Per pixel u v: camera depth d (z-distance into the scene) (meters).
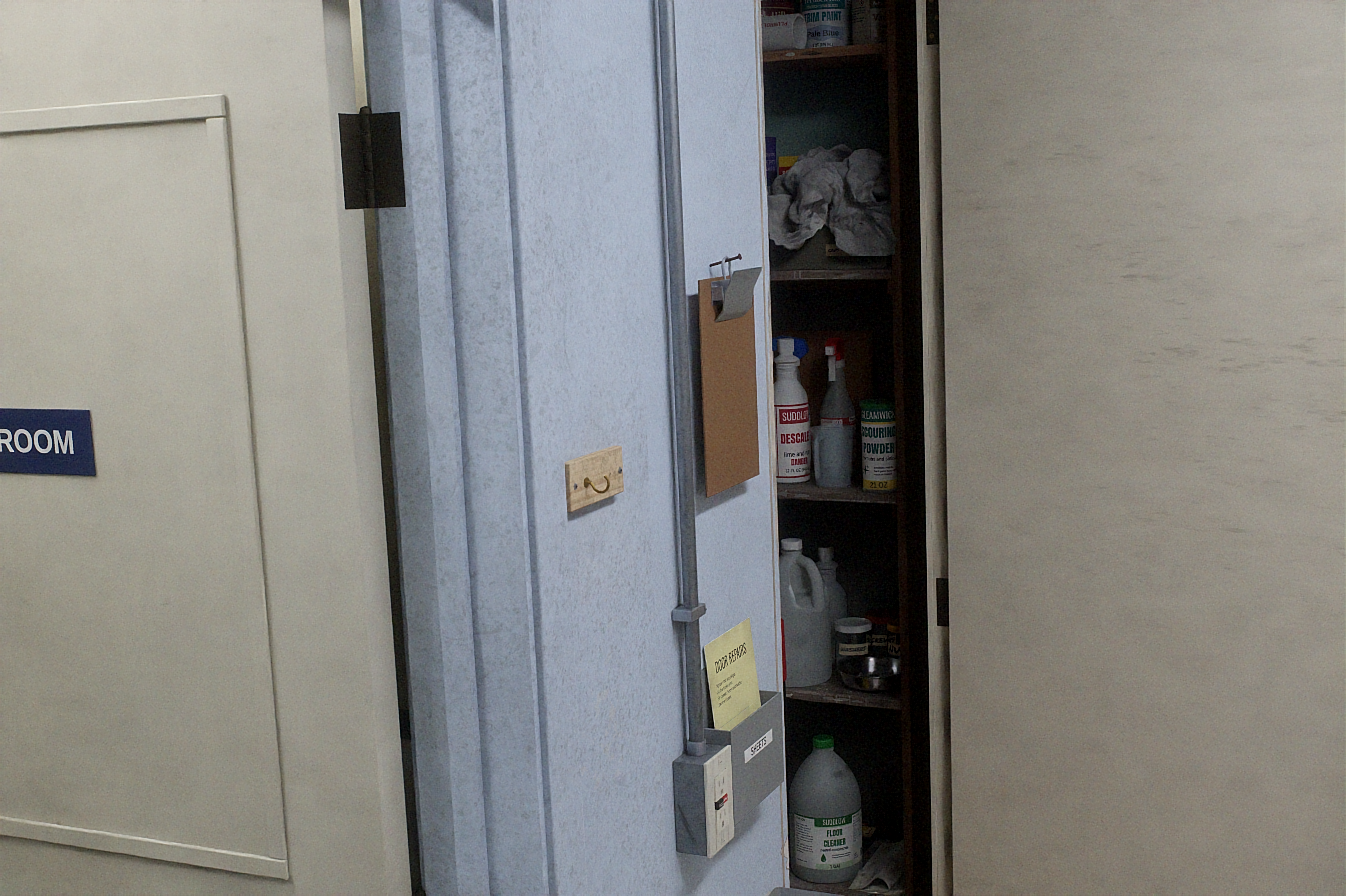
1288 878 2.604
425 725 1.655
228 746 1.697
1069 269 2.690
